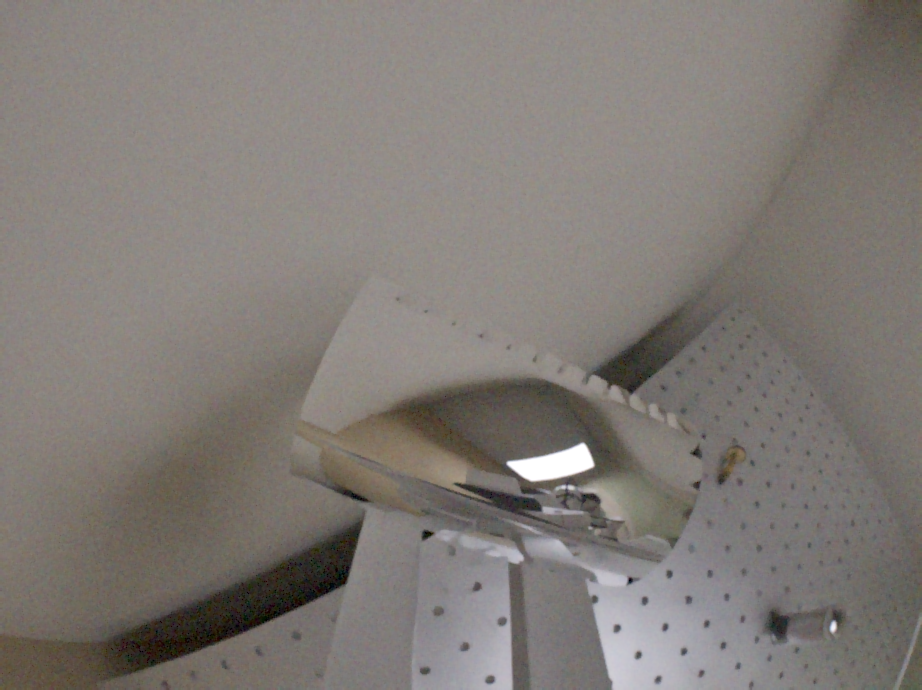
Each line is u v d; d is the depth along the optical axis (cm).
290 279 15.1
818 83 37.1
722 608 36.4
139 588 26.4
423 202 16.4
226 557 33.5
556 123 17.0
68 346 9.5
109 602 24.4
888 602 30.9
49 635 20.1
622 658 33.4
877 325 61.6
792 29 20.1
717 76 20.8
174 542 24.5
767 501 45.7
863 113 42.8
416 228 17.4
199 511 23.6
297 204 12.7
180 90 7.1
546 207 22.2
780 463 49.7
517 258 24.7
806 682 26.6
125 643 36.7
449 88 12.4
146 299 11.1
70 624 21.9
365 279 18.0
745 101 26.6
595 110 17.6
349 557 72.2
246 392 18.3
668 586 38.7
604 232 29.6
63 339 9.2
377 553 6.3
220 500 24.4
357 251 16.3
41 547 13.4
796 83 31.0
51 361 9.2
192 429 17.4
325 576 76.0
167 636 47.1
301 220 13.3
